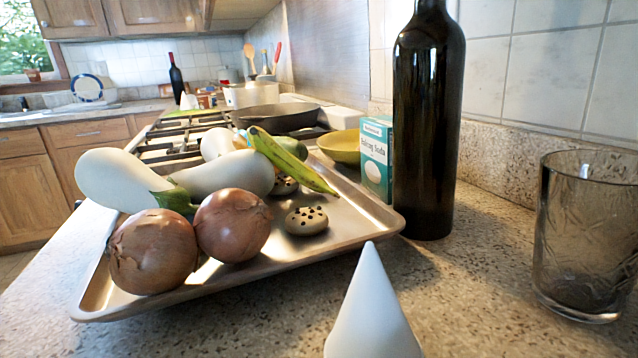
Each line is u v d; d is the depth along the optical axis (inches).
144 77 103.05
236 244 11.30
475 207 17.37
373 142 18.50
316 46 42.89
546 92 15.14
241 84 46.54
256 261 12.86
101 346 10.37
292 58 55.19
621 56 12.18
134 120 86.14
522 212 16.48
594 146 13.22
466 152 20.08
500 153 17.66
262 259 12.96
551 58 14.63
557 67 14.45
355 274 8.34
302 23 46.57
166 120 51.15
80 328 11.18
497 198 18.19
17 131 77.78
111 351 10.15
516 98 16.67
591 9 12.80
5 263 84.82
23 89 93.65
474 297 11.16
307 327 10.47
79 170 15.42
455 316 10.43
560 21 13.97
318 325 10.51
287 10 52.52
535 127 15.99
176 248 10.26
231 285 11.26
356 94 34.15
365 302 8.06
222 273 12.28
